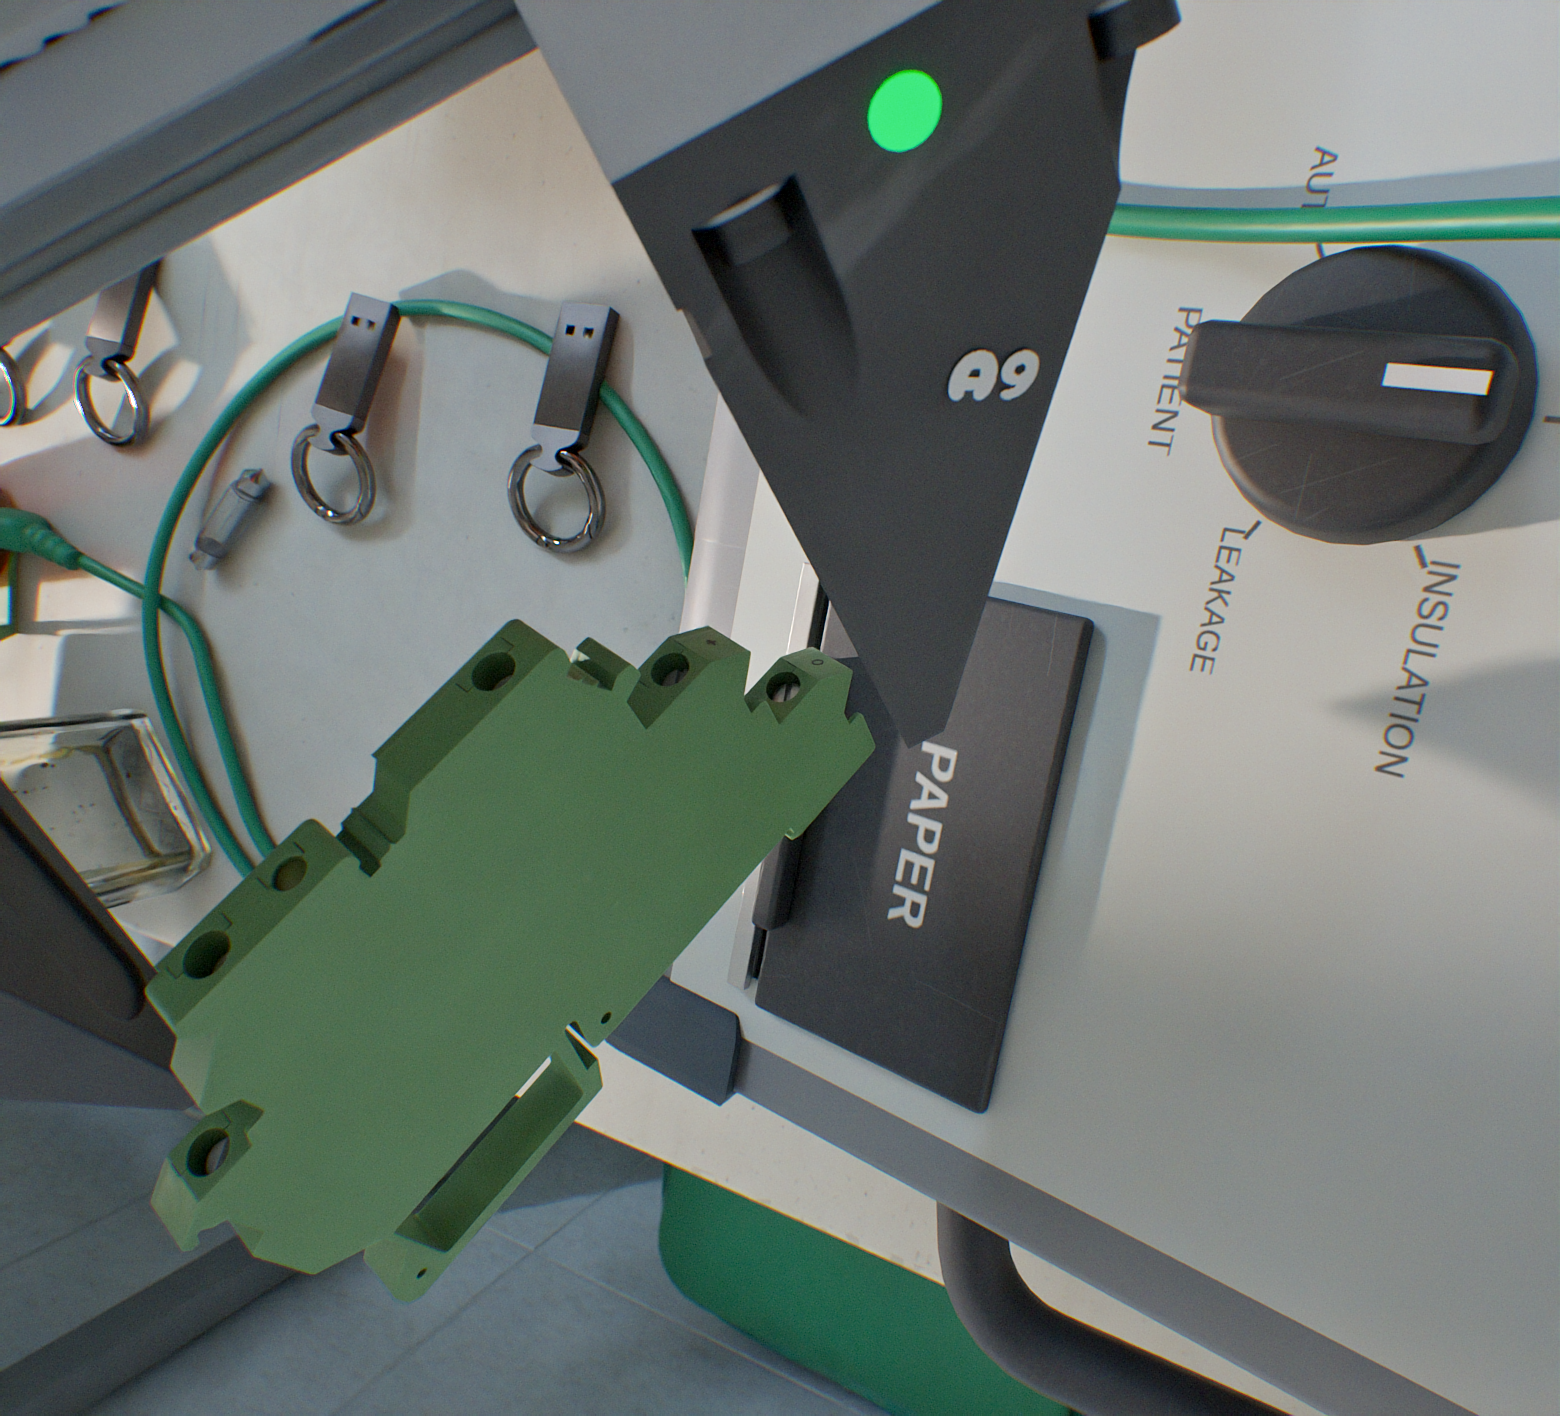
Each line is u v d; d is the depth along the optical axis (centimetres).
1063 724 16.1
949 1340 74.1
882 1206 26.3
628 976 14.1
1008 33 7.9
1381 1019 14.3
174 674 34.0
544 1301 88.2
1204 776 15.3
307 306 31.1
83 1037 12.0
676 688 12.5
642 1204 101.5
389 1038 11.6
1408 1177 14.2
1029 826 16.3
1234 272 15.0
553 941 12.8
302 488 30.7
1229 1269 15.3
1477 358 11.8
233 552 32.8
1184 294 15.4
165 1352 76.1
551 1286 89.9
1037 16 7.9
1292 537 14.7
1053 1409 73.0
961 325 9.3
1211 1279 15.5
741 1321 81.2
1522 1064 13.5
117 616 34.7
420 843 10.8
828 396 9.5
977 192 8.6
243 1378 76.9
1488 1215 13.7
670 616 27.5
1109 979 16.1
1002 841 16.6
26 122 8.0
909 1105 17.9
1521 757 13.4
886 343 9.2
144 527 34.0
